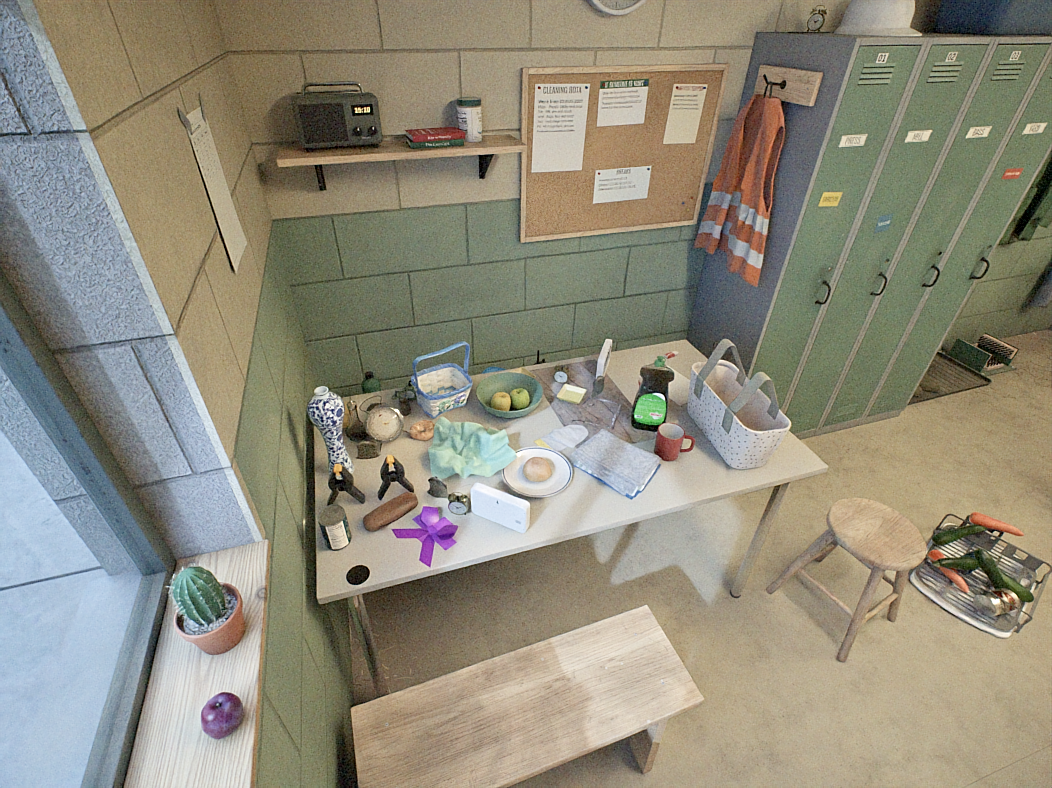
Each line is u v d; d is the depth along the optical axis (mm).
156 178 758
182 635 747
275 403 1327
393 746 1247
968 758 1629
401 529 1403
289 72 1644
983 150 2055
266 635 891
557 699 1335
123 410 757
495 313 2359
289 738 918
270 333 1431
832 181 1919
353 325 2185
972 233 2306
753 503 2464
